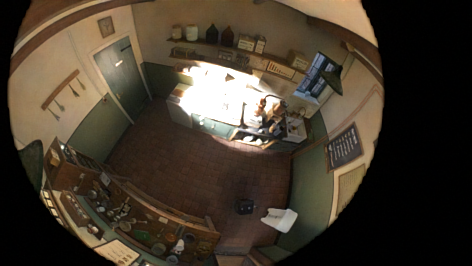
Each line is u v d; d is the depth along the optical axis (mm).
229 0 1050
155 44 1970
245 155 2059
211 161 2016
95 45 1169
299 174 1221
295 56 990
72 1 132
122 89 2031
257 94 1878
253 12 1041
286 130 1529
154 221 649
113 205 670
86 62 1109
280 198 1166
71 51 803
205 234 553
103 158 1639
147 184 1584
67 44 703
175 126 2615
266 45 1263
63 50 672
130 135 2349
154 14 1514
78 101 1091
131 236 385
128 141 2229
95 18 962
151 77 2742
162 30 1703
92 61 1204
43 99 475
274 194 1282
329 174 510
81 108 1158
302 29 845
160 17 1530
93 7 567
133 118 2564
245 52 1272
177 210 1162
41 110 438
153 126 2585
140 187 1510
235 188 1558
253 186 1529
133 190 1430
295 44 1031
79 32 817
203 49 1713
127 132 2398
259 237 592
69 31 656
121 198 788
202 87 2303
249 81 1768
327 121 1037
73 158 678
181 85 2414
